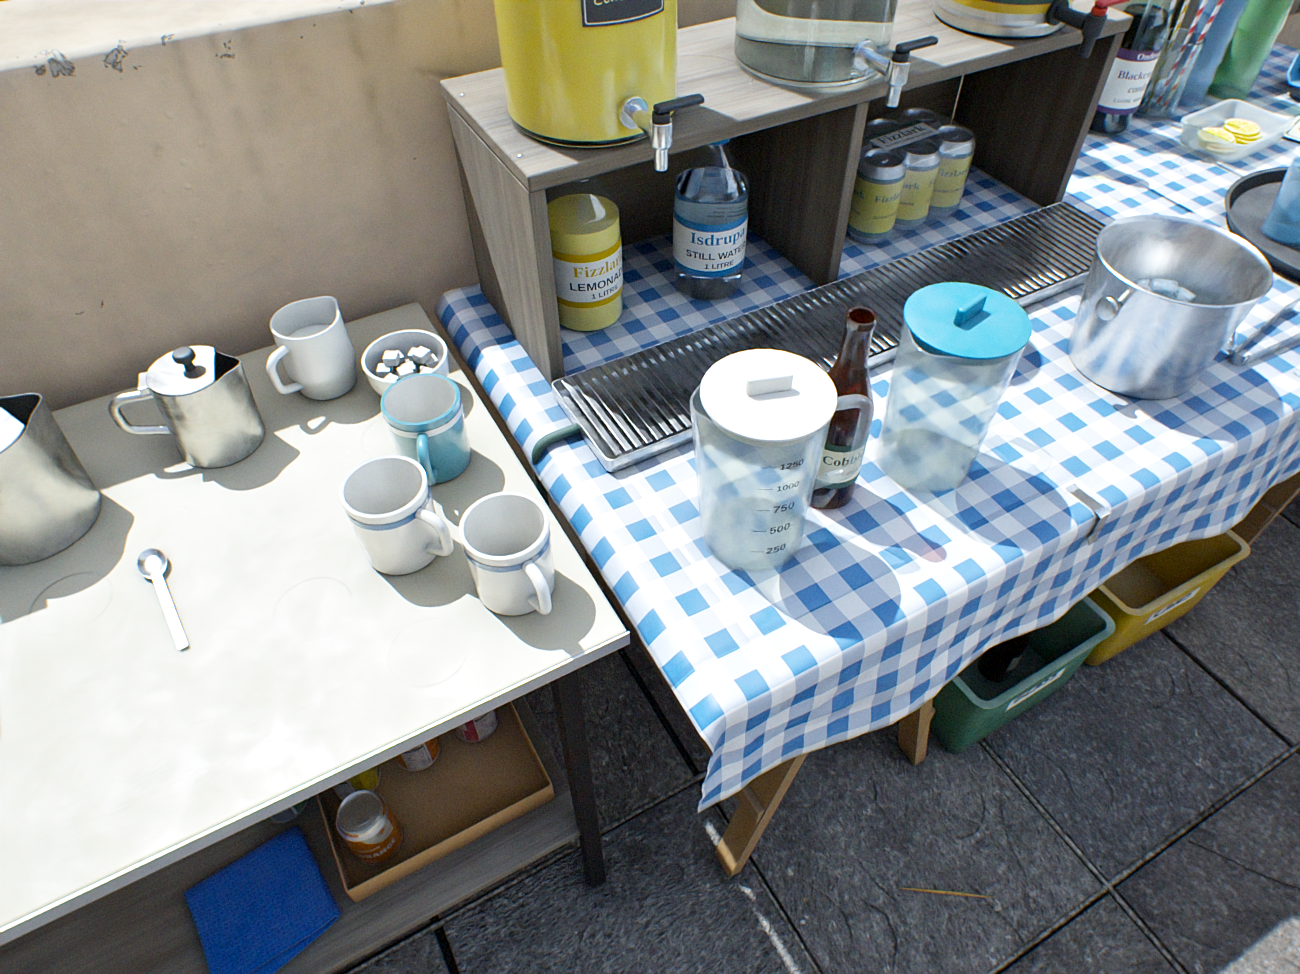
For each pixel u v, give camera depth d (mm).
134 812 693
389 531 798
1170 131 1470
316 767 719
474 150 942
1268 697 1585
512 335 1091
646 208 1206
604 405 970
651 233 1239
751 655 778
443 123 1046
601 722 1550
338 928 1119
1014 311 811
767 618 805
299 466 952
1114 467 937
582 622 815
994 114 1317
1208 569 1533
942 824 1427
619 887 1360
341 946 1105
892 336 1086
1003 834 1417
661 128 783
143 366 1058
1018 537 868
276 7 905
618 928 1320
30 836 680
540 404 1003
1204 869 1380
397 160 1048
